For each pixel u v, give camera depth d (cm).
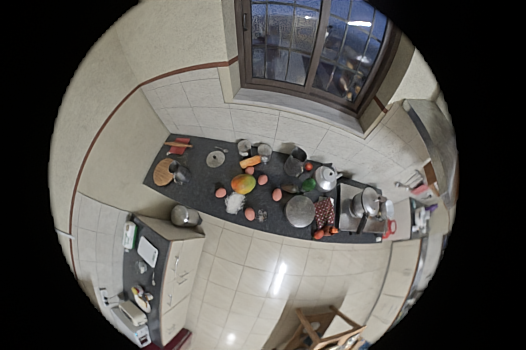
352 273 108.3
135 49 21.7
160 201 111.2
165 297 51.6
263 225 71.2
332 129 57.7
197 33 25.4
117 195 56.1
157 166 85.7
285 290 111.1
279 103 57.0
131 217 69.5
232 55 40.5
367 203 55.4
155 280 50.0
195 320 81.3
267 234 145.1
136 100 54.3
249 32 32.1
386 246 113.5
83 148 20.8
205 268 124.7
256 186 81.7
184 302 80.4
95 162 33.3
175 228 109.1
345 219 69.8
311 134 67.0
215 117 75.5
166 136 102.3
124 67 27.9
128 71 33.4
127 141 59.4
